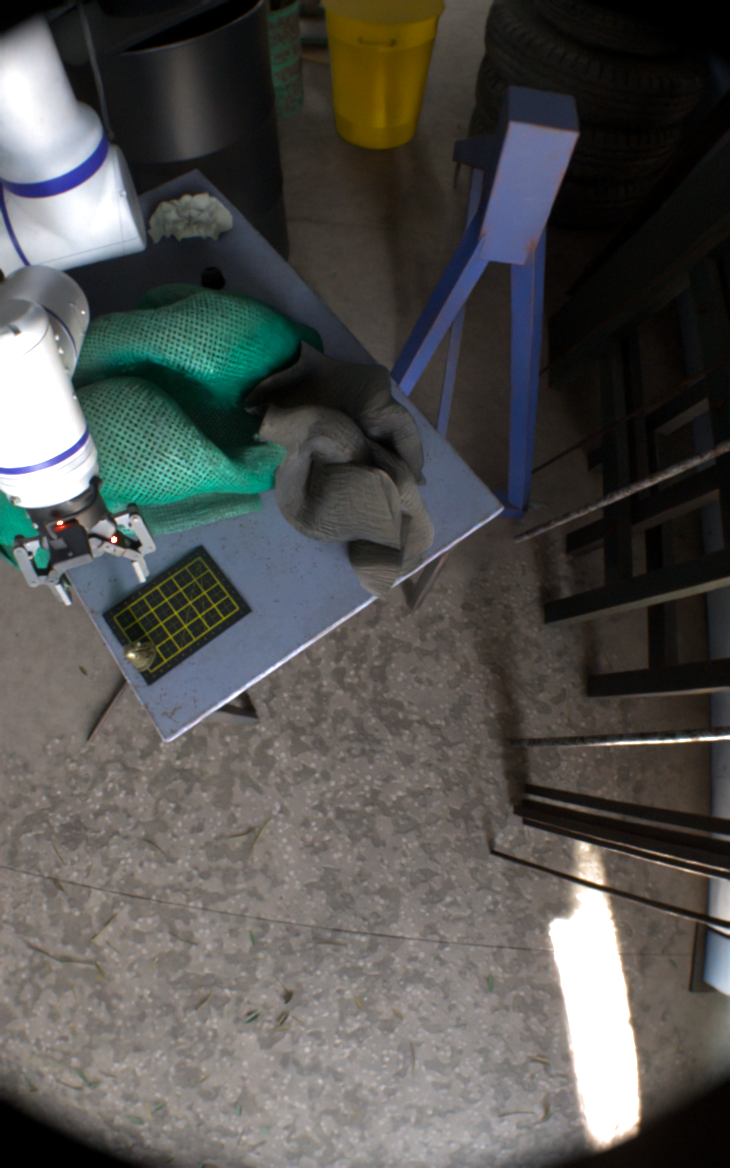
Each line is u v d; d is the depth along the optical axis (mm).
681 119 1618
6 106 543
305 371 872
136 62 1064
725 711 1413
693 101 1535
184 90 1154
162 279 1001
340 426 765
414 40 1701
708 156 1683
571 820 1153
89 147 642
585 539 1524
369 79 1834
